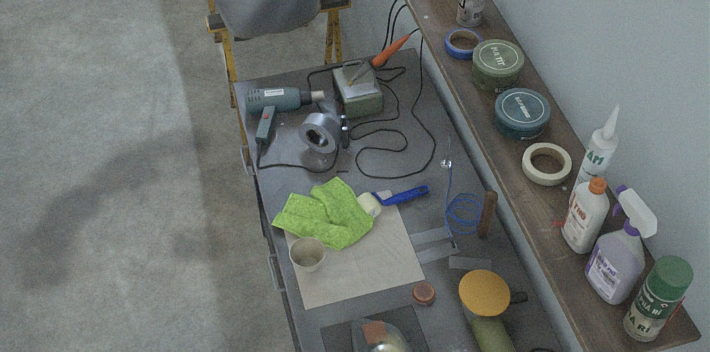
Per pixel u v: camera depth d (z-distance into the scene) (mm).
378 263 2188
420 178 2386
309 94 2525
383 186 2365
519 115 1729
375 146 2468
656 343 1430
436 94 2617
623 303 1483
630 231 1350
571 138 1751
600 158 1483
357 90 2496
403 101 2595
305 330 2055
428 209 2311
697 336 1440
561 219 1608
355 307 2100
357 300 2113
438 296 2123
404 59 2726
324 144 2432
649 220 1309
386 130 2509
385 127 2520
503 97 1765
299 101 2514
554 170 1692
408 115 2554
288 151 2452
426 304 2101
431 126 2524
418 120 2534
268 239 3051
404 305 2104
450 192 2352
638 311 1385
